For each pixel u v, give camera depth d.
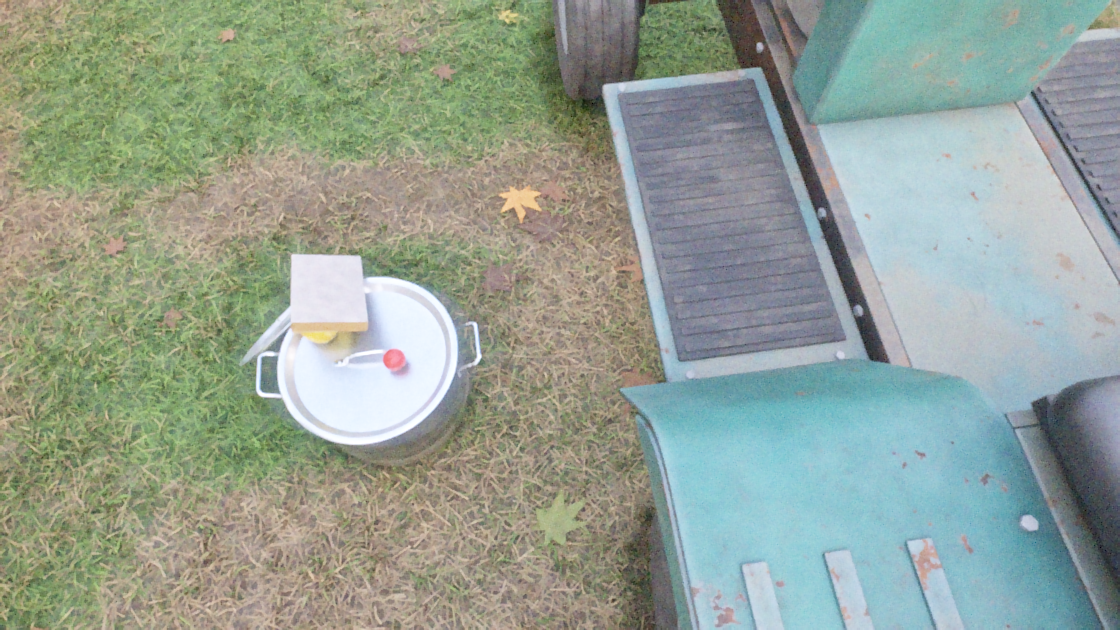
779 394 0.664
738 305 0.881
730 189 0.964
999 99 0.988
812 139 0.981
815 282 0.894
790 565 0.536
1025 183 0.938
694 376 0.847
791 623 0.518
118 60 1.584
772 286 0.892
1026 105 1.001
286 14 1.639
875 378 0.687
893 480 0.564
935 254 0.890
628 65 1.287
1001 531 0.545
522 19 1.623
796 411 0.614
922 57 0.884
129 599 1.054
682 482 0.567
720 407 0.639
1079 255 0.885
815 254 0.916
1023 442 0.577
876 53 0.866
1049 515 0.549
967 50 0.883
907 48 0.865
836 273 0.909
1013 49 0.893
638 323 1.255
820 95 0.940
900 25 0.826
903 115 0.997
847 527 0.548
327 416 0.986
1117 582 0.518
